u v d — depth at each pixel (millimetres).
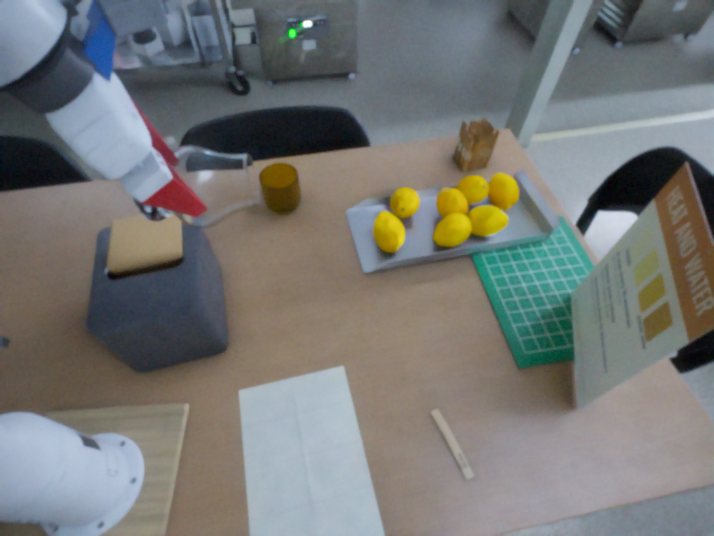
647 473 555
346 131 990
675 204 475
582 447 574
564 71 2521
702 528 1143
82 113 265
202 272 585
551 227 766
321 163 926
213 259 691
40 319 694
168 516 525
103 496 488
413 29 2849
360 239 791
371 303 711
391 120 2241
